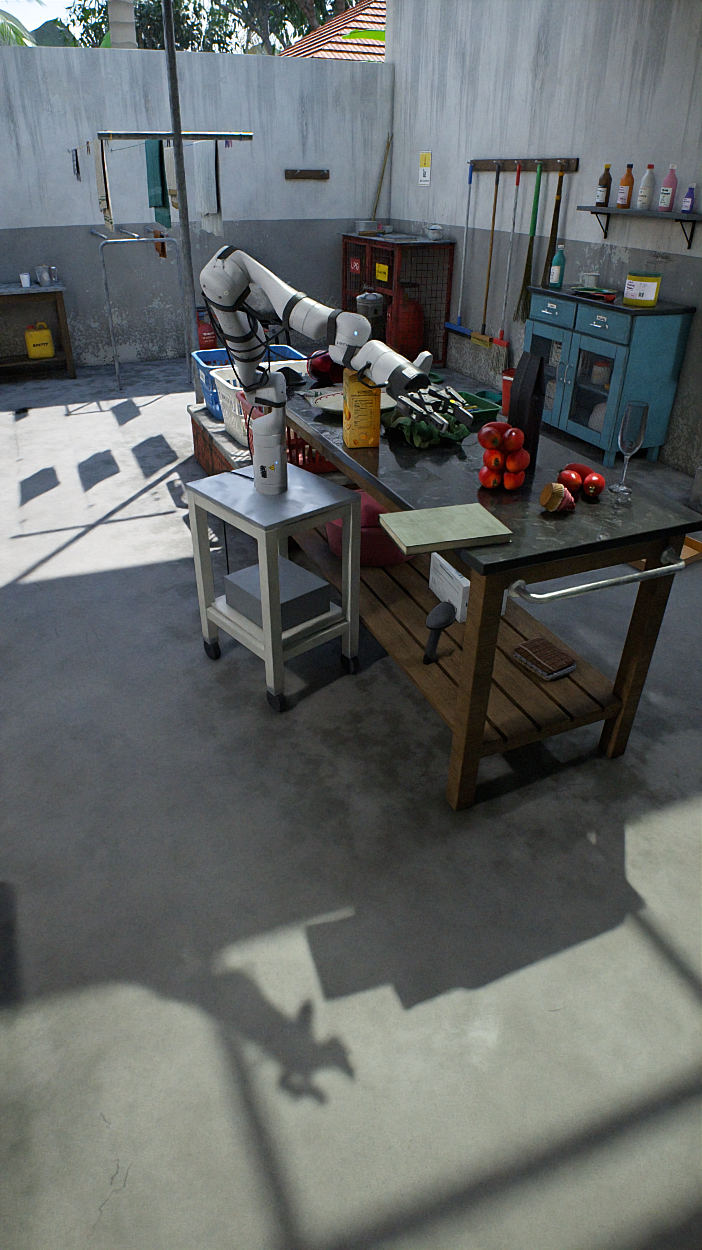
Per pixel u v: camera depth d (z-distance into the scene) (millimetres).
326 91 5755
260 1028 1371
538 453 2002
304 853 1738
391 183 6311
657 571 1567
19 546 3142
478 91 4927
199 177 4301
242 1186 1141
